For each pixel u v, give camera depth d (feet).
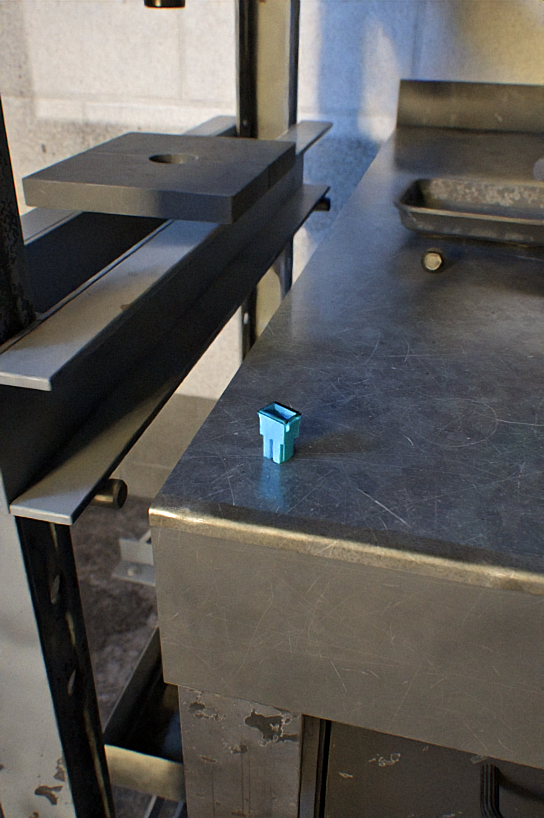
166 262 1.816
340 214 2.626
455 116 4.037
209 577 1.224
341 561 1.135
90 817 2.201
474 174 3.174
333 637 1.219
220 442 1.347
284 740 1.412
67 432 1.674
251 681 1.325
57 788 2.047
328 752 1.697
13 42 4.494
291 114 3.430
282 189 3.341
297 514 1.170
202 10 4.136
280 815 1.535
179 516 1.176
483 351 1.684
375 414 1.438
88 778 2.145
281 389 1.520
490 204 2.567
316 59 4.114
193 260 2.328
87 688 2.050
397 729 1.289
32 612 1.697
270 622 1.239
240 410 1.446
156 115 4.490
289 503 1.194
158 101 4.456
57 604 1.803
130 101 4.499
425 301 1.937
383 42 3.990
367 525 1.149
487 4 3.787
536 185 3.020
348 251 2.278
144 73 4.389
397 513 1.175
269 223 3.141
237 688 1.344
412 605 1.142
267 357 1.646
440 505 1.194
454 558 1.089
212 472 1.266
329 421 1.414
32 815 2.156
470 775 1.482
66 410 1.655
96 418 1.761
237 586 1.217
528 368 1.614
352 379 1.561
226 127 3.395
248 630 1.262
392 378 1.567
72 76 4.505
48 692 1.835
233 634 1.276
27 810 2.149
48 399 1.571
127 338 1.922
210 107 4.396
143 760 3.331
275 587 1.197
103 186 2.135
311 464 1.290
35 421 1.532
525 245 2.323
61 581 1.839
